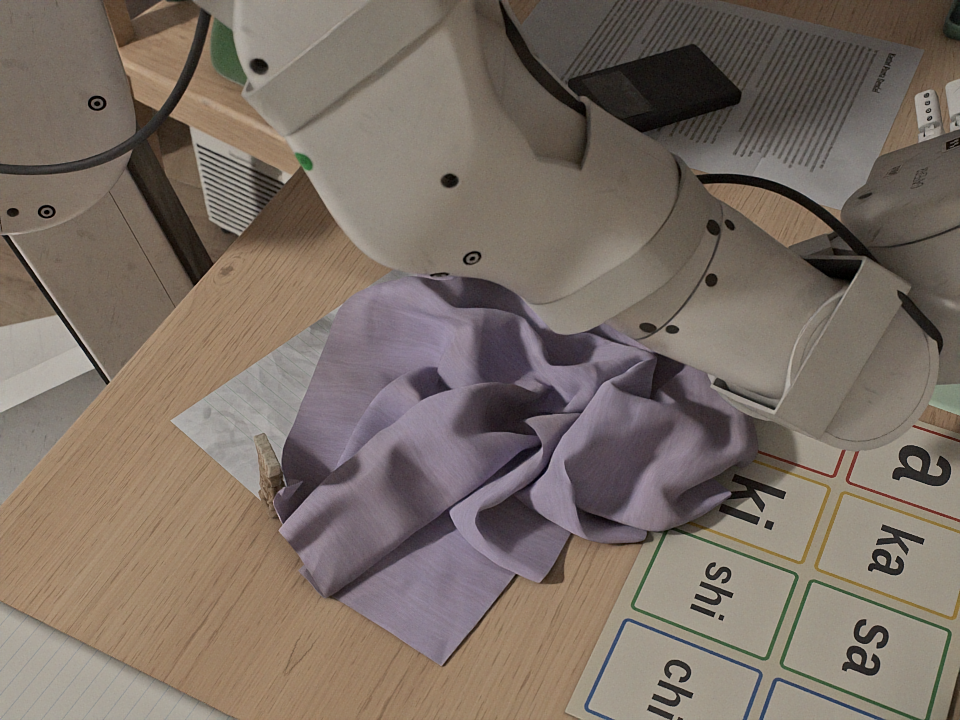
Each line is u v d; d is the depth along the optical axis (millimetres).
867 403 620
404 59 495
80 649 684
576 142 568
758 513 737
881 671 671
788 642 682
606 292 581
